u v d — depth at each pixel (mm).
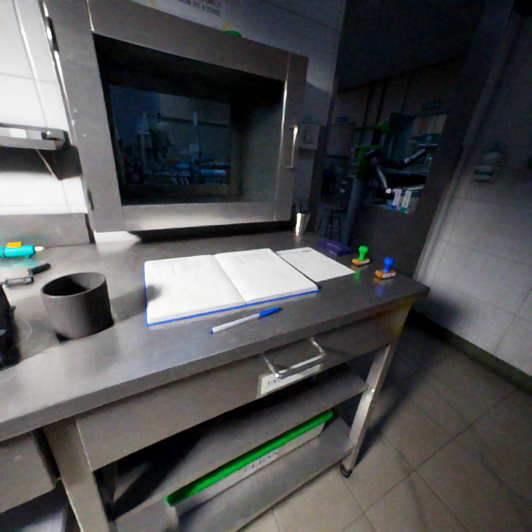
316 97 922
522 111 1304
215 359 378
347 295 561
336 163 9514
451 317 1708
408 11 2978
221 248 788
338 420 974
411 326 1905
